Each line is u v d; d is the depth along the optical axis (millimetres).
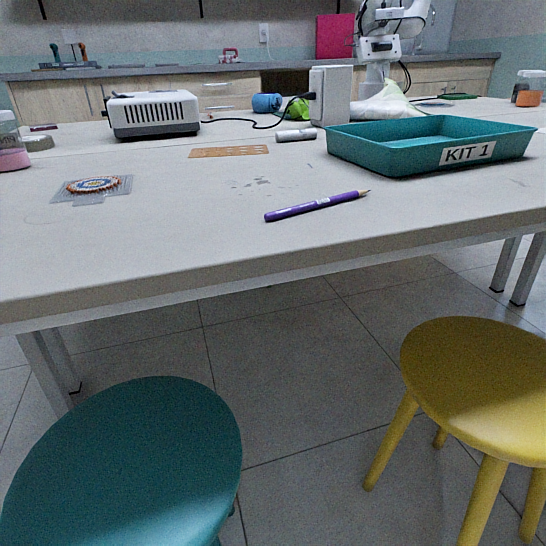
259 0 2672
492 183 511
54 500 430
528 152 658
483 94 2950
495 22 2790
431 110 1197
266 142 831
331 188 520
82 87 2143
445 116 773
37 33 2399
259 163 663
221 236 390
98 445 492
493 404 524
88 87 2152
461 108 1212
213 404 543
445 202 453
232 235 391
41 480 452
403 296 1524
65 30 2418
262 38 2780
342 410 1042
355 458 915
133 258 353
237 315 1453
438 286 1579
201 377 1172
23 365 1252
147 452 480
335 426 997
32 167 700
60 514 416
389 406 1047
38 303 306
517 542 745
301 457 923
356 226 399
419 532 767
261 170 620
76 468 464
